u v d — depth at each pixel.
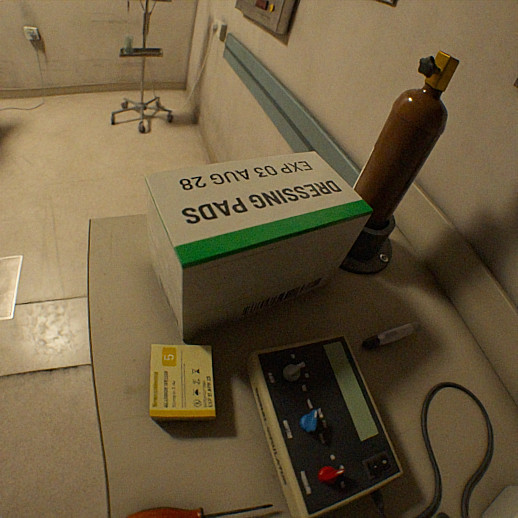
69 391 0.951
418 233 0.582
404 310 0.482
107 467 0.240
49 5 1.852
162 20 2.308
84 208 1.586
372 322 0.451
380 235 0.489
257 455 0.289
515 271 0.414
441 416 0.360
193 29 2.484
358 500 0.270
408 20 0.527
